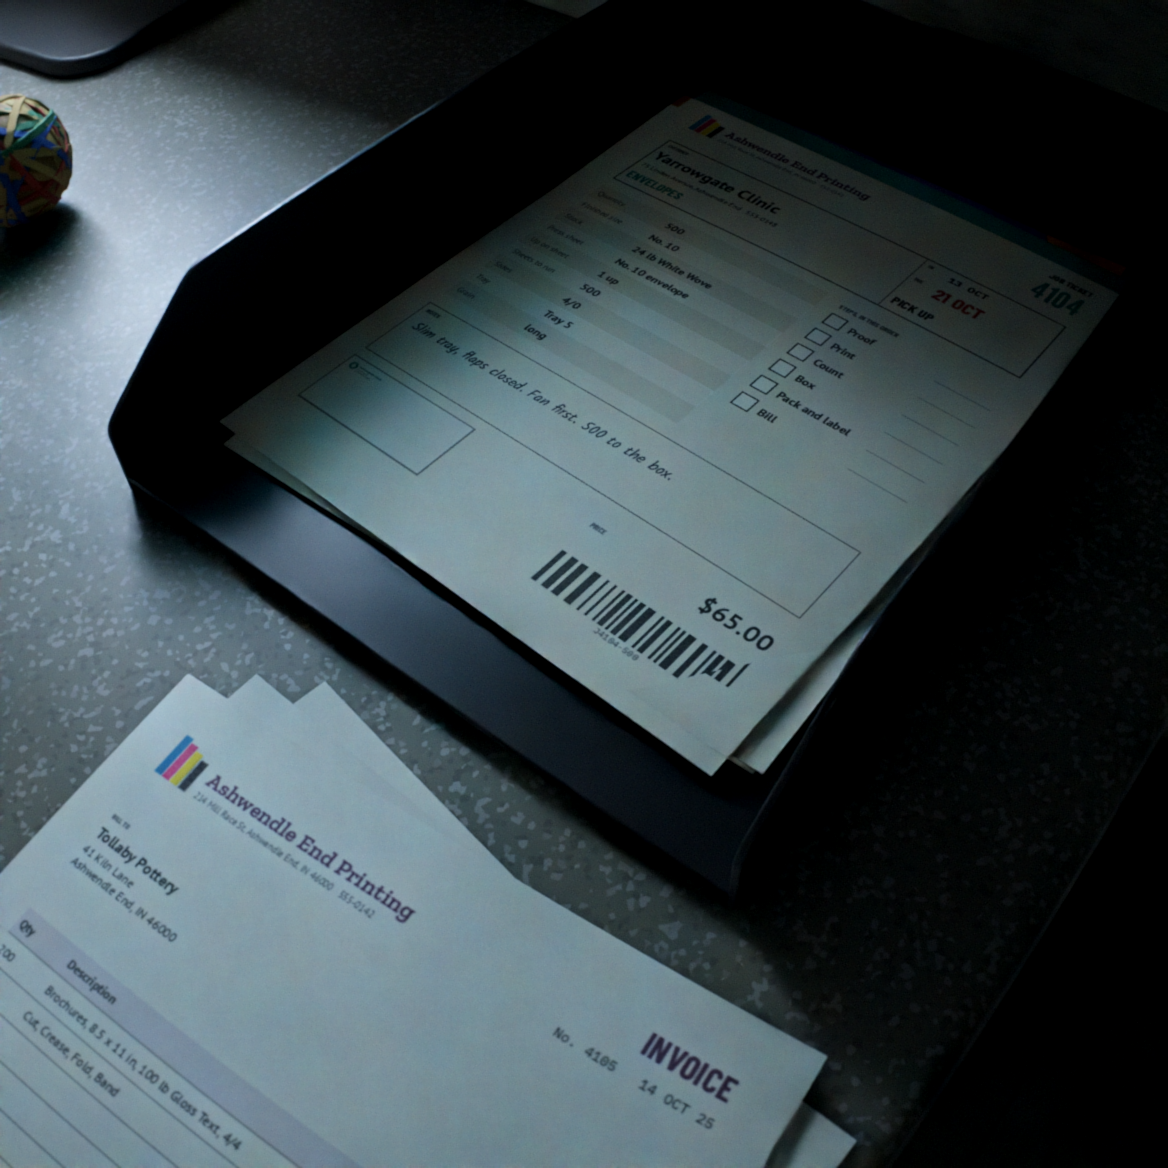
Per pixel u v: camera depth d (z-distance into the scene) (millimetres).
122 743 359
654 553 388
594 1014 307
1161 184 471
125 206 536
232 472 420
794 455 413
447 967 316
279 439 423
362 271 469
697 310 459
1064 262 476
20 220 513
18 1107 291
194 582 400
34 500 425
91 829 341
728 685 358
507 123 493
